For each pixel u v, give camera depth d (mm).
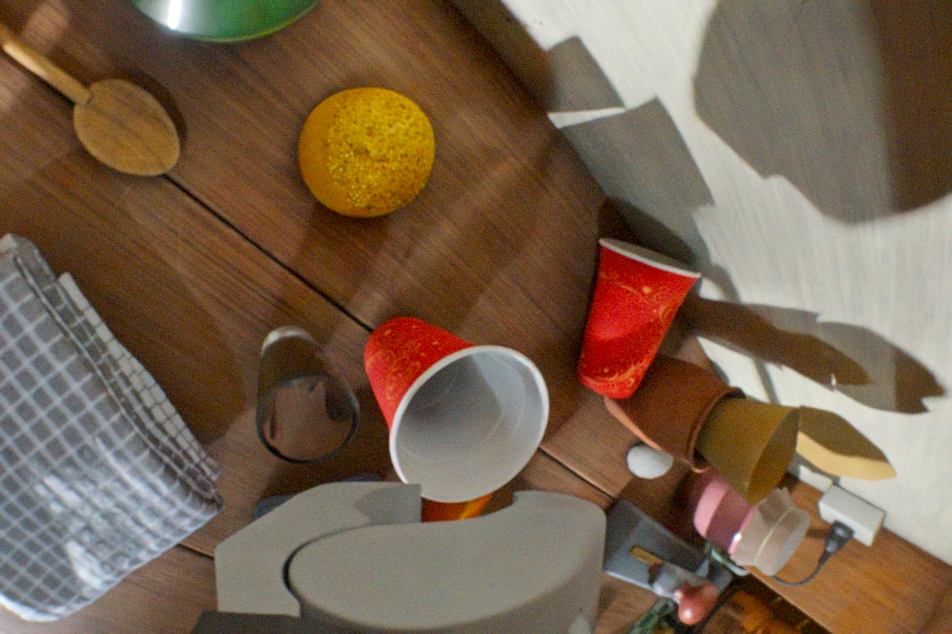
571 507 110
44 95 159
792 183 184
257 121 215
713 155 211
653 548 456
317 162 214
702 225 274
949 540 318
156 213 206
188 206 213
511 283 318
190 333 233
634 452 432
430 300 294
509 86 271
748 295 301
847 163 149
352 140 210
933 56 87
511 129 282
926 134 109
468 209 286
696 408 307
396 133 217
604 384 332
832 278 214
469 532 90
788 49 128
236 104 207
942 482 262
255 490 278
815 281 228
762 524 414
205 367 242
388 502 133
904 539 414
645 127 232
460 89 258
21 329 142
